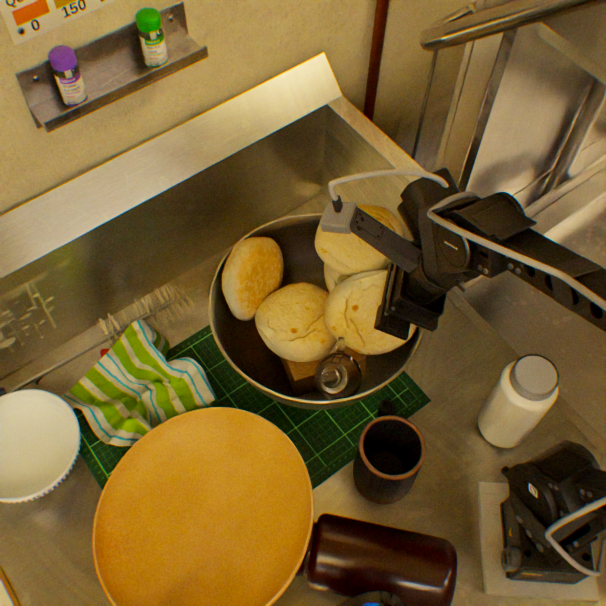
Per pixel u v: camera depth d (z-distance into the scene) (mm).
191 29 892
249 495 902
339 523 859
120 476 922
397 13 1126
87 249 954
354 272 946
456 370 1058
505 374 897
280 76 1023
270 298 1002
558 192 1208
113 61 848
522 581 895
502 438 962
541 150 1144
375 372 1023
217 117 990
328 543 837
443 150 934
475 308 1246
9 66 772
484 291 1265
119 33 825
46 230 909
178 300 1086
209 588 847
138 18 801
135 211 961
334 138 1093
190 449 945
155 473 937
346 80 1166
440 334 1089
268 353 1059
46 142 875
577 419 1021
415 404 1027
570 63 981
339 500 956
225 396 1029
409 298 868
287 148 1076
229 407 1020
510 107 961
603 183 1250
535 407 875
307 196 1209
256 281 989
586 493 734
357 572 827
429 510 950
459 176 935
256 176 1077
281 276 1042
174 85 940
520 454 992
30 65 787
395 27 1148
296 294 997
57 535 927
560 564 842
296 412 1018
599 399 1160
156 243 1040
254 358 1038
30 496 897
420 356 1069
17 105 813
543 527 781
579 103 1104
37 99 819
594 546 929
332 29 1057
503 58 795
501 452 993
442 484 969
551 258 643
